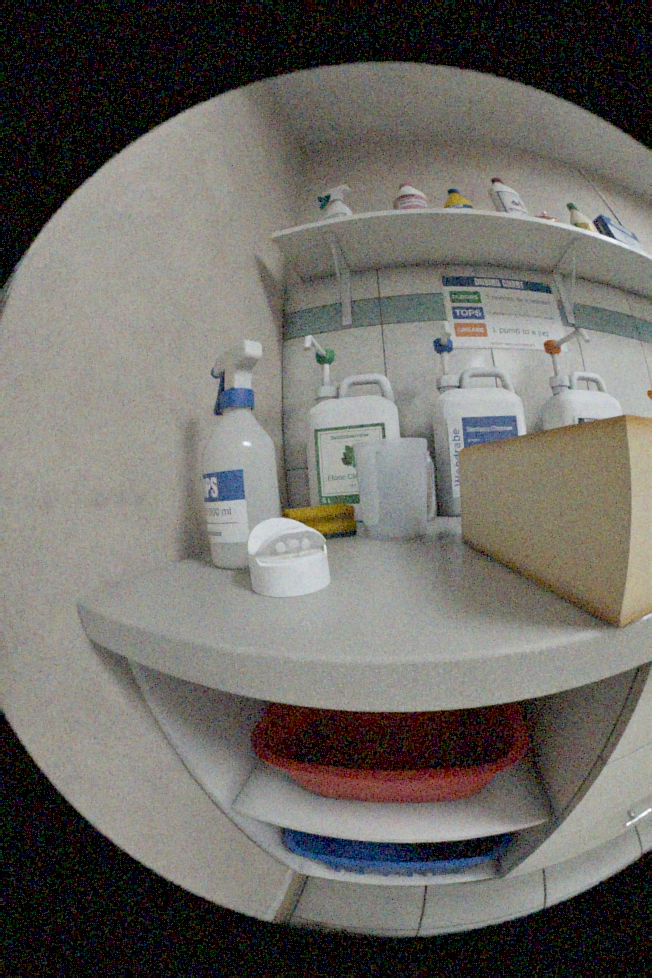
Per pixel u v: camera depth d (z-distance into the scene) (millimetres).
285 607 215
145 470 316
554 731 313
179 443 386
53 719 82
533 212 638
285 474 777
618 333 651
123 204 122
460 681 142
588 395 544
